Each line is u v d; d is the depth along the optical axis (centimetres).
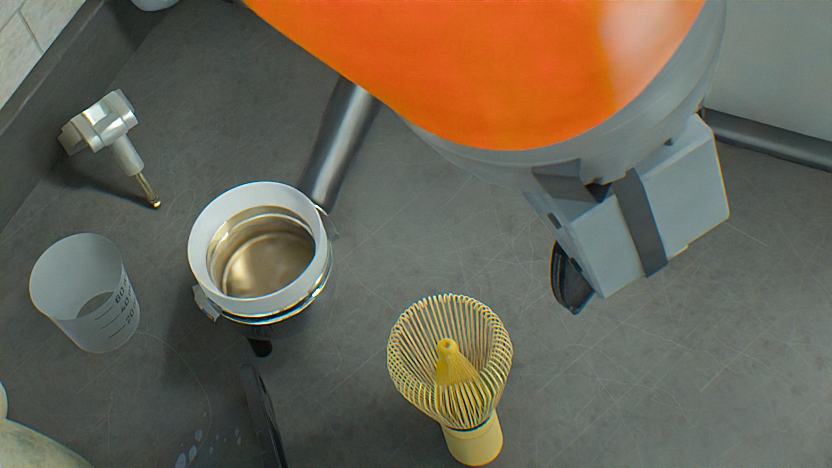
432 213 77.9
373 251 77.3
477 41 28.1
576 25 27.6
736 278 70.3
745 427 65.2
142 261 81.2
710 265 71.2
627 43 29.5
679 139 41.9
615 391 68.1
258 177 83.0
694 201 44.6
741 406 65.9
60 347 78.7
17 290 82.2
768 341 67.7
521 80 30.0
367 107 75.8
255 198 72.0
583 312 71.4
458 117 33.0
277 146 84.2
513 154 35.9
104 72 90.3
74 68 87.4
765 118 74.1
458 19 27.4
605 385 68.4
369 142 82.5
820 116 71.6
